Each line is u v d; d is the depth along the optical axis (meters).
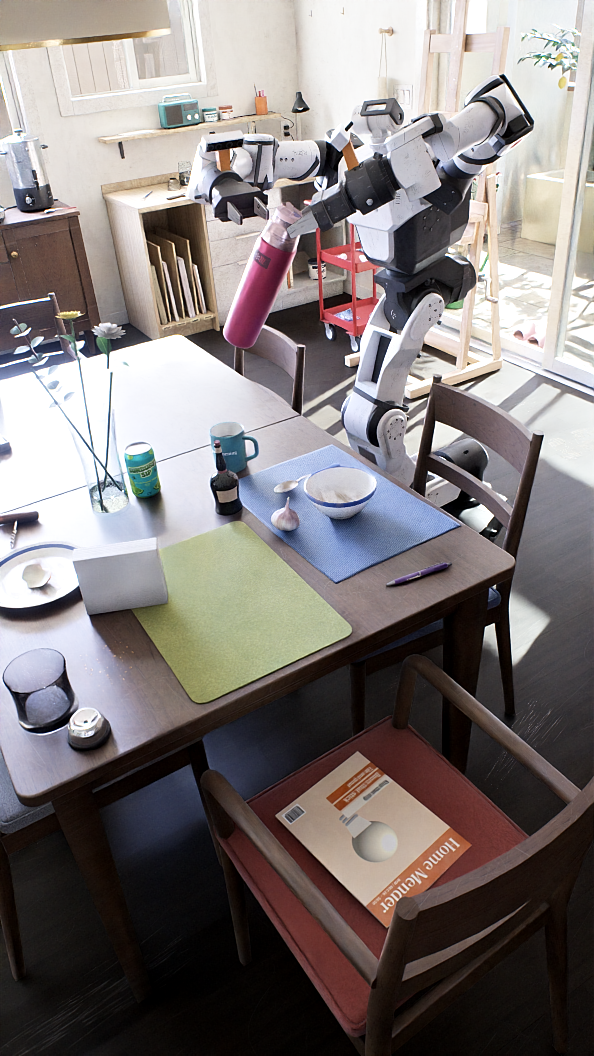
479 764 1.961
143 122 4.548
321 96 4.750
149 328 4.725
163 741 1.158
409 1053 1.436
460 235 2.094
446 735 1.730
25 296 4.213
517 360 4.054
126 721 1.179
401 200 1.880
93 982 1.586
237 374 2.278
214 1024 1.502
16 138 4.015
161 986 1.569
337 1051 1.448
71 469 1.865
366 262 4.028
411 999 1.513
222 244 4.551
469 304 3.713
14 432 2.062
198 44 4.525
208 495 1.716
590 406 3.565
